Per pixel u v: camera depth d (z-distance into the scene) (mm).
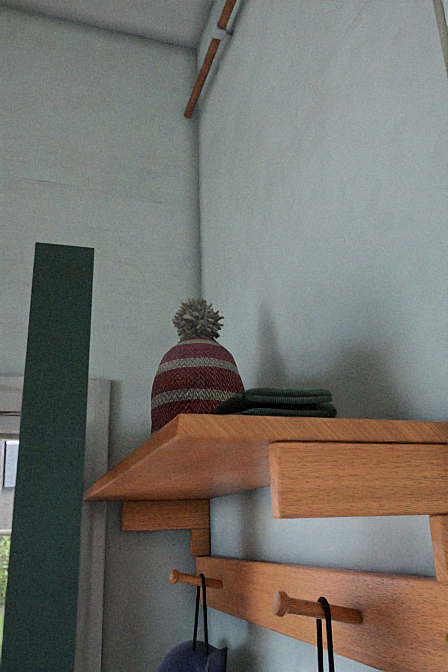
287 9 1029
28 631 356
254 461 601
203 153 1535
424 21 634
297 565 789
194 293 1446
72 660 358
